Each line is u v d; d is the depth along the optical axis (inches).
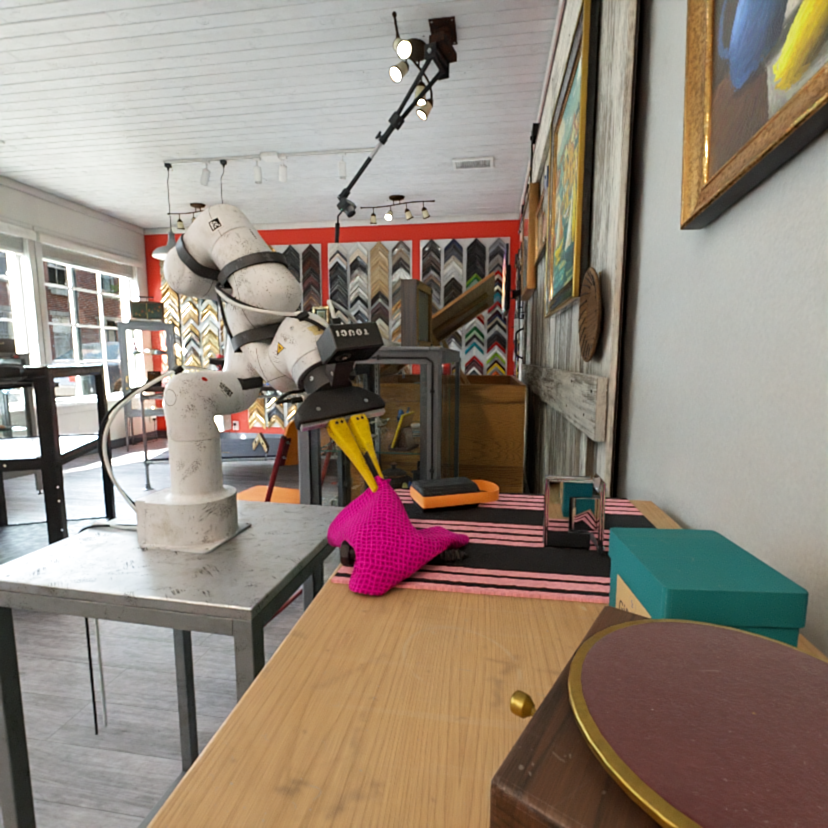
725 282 23.49
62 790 46.46
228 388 31.22
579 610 17.42
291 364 24.66
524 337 129.69
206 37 94.25
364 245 218.90
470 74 106.38
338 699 12.85
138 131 133.64
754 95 20.12
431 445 49.75
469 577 19.73
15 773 27.16
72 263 197.89
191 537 29.15
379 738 11.54
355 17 88.60
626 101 36.16
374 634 15.88
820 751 6.31
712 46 24.03
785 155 18.12
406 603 17.89
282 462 70.40
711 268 25.03
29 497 143.13
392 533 19.69
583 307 45.61
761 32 19.66
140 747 51.61
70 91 113.61
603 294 41.72
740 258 22.12
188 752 42.51
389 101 117.72
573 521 22.45
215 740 11.47
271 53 99.09
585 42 44.99
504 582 19.30
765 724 6.78
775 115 18.16
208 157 151.01
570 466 55.90
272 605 24.55
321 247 222.56
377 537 19.36
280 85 110.76
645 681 7.67
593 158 47.18
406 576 18.93
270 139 138.34
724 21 22.86
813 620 16.68
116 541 30.54
